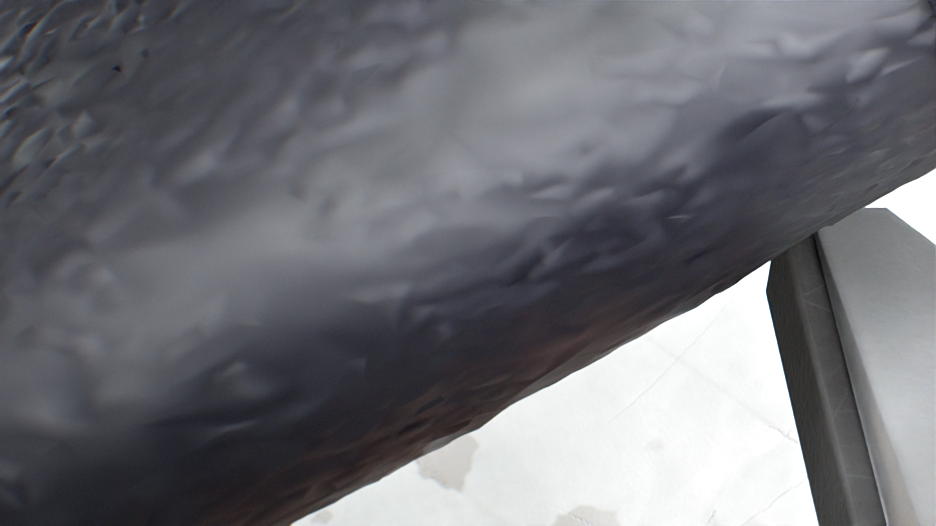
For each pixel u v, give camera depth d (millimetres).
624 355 224
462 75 124
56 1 143
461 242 124
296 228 124
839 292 150
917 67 126
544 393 224
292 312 124
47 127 133
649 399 227
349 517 225
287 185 124
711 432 230
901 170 132
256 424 126
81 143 130
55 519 125
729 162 126
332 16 127
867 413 144
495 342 128
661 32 123
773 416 231
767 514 235
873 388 143
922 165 133
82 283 124
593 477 229
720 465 232
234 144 125
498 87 123
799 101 125
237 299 124
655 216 126
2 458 124
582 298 128
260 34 129
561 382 224
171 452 125
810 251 155
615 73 123
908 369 145
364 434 129
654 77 123
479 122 123
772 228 130
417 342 126
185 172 125
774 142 126
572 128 124
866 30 124
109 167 127
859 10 124
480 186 124
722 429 230
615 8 123
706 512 234
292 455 127
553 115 123
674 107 124
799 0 123
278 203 124
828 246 154
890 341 147
